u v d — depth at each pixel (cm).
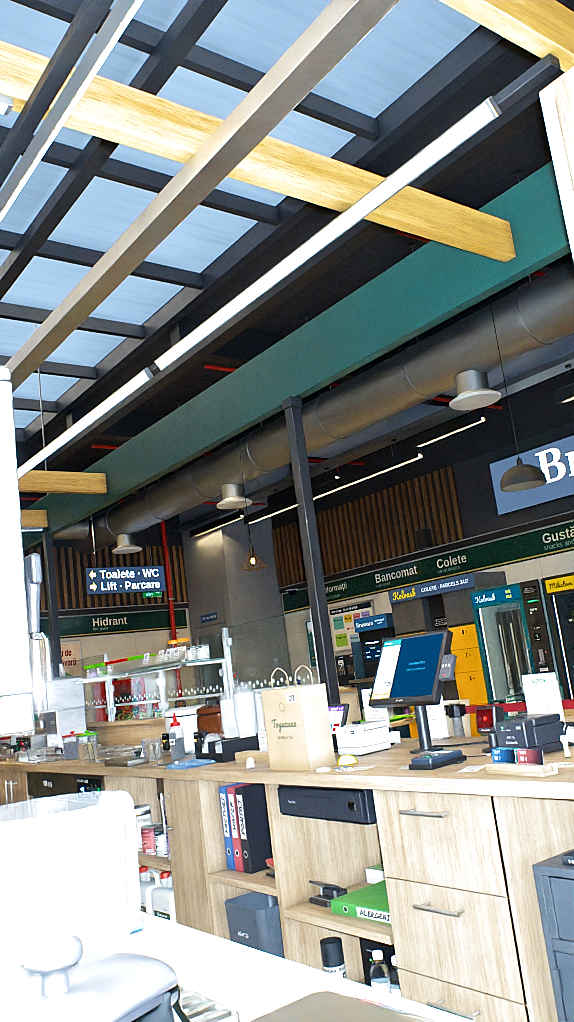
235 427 448.1
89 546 1233.1
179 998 34.5
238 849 321.6
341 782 259.0
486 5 181.4
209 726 382.7
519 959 206.8
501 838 211.6
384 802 245.8
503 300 622.8
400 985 239.8
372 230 540.3
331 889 287.8
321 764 283.2
